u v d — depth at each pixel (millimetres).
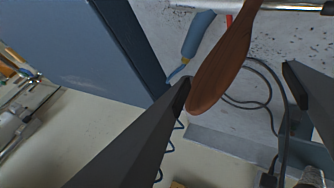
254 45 341
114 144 66
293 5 260
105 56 559
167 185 647
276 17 292
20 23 673
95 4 432
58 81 1015
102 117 969
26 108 1172
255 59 354
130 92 673
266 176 500
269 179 495
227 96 476
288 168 520
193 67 461
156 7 381
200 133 665
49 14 534
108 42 494
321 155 359
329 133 55
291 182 539
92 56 601
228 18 306
